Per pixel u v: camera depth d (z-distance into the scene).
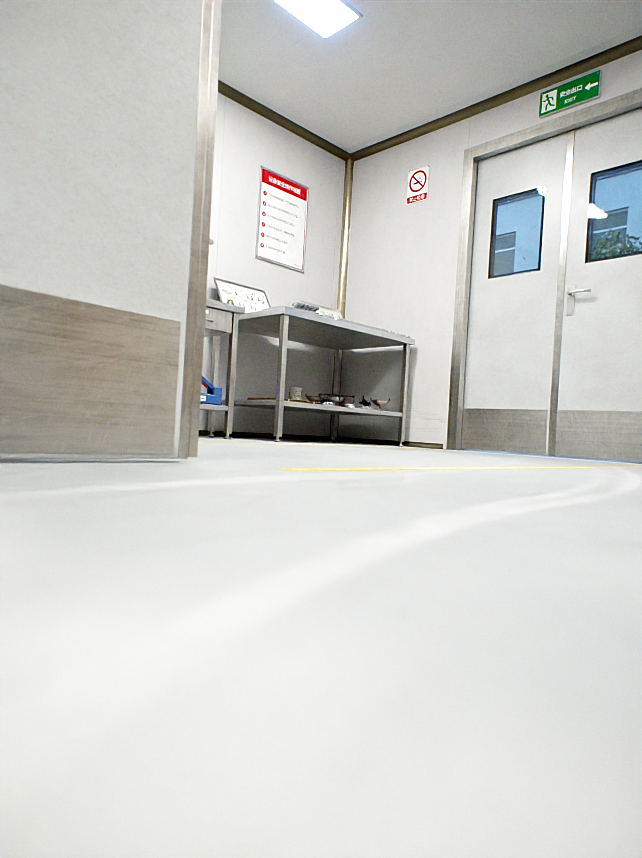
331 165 4.905
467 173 4.224
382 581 0.351
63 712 0.177
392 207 4.698
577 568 0.424
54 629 0.244
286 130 4.552
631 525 0.678
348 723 0.179
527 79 3.865
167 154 1.229
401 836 0.132
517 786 0.153
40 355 1.057
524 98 3.957
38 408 1.058
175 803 0.138
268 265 4.470
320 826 0.133
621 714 0.198
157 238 1.218
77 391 1.107
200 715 0.179
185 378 1.278
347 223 5.026
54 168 1.067
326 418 4.964
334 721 0.180
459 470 1.603
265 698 0.192
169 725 0.173
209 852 0.124
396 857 0.125
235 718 0.179
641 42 3.460
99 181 1.126
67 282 1.088
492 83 3.923
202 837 0.128
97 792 0.141
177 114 1.244
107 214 1.139
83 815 0.133
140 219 1.189
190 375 1.287
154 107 1.205
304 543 0.453
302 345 4.743
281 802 0.141
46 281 1.062
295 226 4.640
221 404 3.603
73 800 0.138
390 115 4.366
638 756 0.172
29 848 0.123
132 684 0.198
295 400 3.925
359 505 0.708
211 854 0.123
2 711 0.177
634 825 0.142
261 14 3.404
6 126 1.009
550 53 3.607
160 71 1.213
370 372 4.776
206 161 1.294
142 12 1.181
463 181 4.244
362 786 0.149
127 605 0.280
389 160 4.744
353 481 1.046
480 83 3.929
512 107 4.014
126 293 1.172
